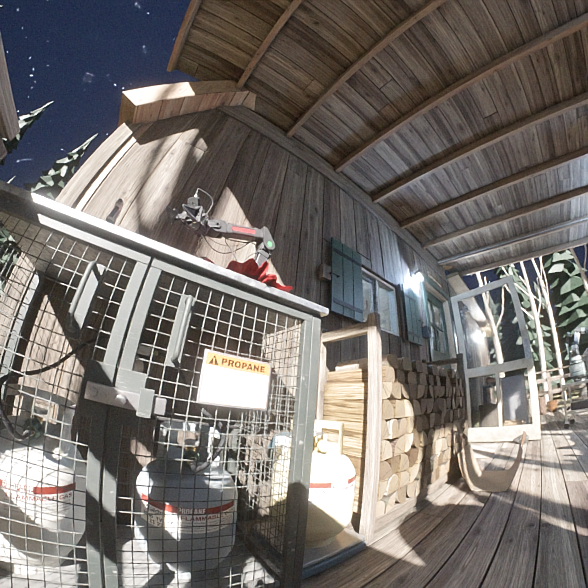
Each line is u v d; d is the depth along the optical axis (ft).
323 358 3.912
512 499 2.168
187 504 1.303
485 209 7.042
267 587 1.154
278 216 4.632
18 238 1.184
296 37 3.355
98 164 2.490
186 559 1.066
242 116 4.874
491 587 0.751
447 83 3.629
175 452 1.979
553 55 1.805
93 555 0.549
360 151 5.968
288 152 5.637
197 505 1.335
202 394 1.347
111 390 0.982
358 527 2.377
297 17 2.904
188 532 1.189
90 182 2.417
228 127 4.527
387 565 1.467
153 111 3.088
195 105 3.839
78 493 0.990
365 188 7.678
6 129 0.573
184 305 1.464
